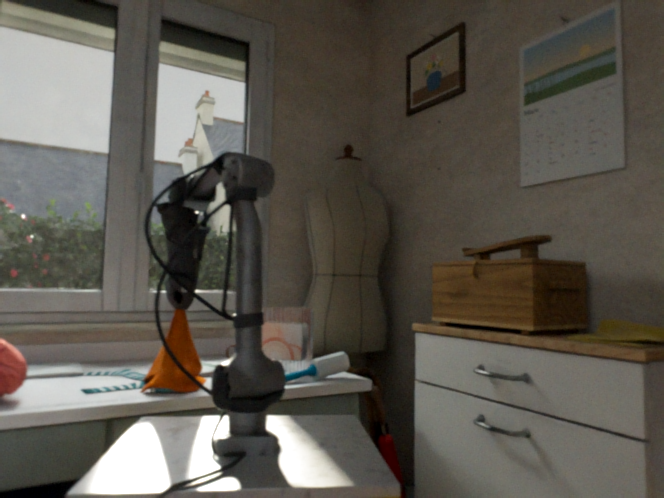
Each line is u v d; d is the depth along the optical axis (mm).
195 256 1126
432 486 1311
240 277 836
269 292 1880
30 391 1128
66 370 1327
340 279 1746
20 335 1473
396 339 1911
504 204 1499
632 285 1161
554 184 1355
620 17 1216
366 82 2165
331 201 1754
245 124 1879
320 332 1708
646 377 877
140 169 1643
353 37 2144
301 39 2014
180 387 1154
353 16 2151
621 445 899
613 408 915
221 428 914
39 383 1217
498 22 1560
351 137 2109
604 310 1215
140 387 1181
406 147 1925
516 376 1070
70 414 985
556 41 1368
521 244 1240
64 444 992
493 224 1531
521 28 1481
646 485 859
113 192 1608
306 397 1275
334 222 1721
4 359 1033
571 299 1184
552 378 1026
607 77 1236
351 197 1789
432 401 1329
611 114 1221
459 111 1686
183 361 1170
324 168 2033
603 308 1218
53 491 1112
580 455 964
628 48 1201
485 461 1164
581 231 1279
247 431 796
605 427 925
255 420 801
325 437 873
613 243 1206
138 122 1647
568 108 1324
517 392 1098
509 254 1472
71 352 1518
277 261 1904
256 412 803
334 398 1307
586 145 1274
